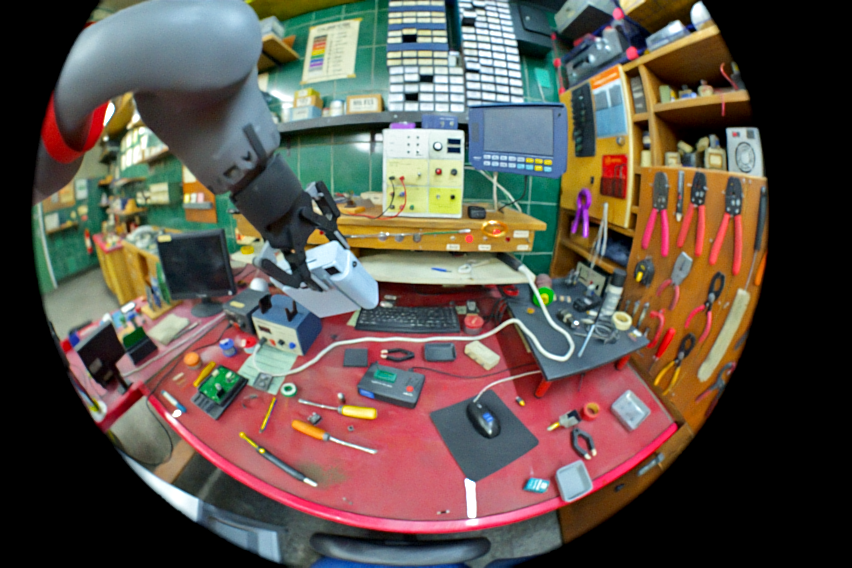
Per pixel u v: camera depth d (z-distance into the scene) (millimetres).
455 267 687
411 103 851
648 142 392
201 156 132
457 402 405
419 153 627
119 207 1130
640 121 399
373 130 1039
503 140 535
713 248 128
